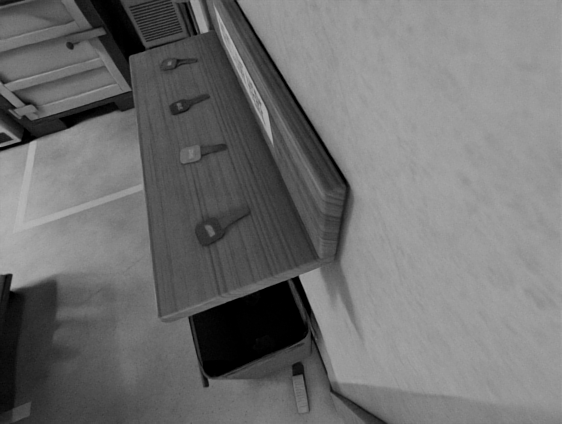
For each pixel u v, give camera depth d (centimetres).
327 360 78.1
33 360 125.8
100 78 188.6
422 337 12.4
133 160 181.7
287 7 14.3
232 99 33.3
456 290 8.7
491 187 6.2
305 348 79.0
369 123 10.4
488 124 5.8
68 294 139.7
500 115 5.5
